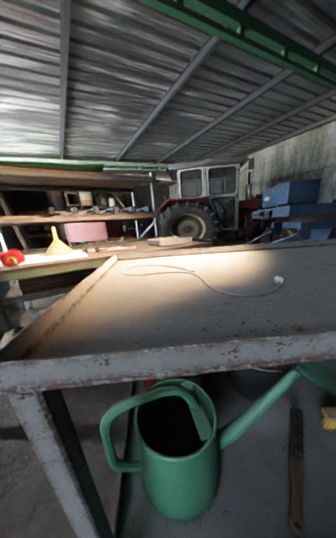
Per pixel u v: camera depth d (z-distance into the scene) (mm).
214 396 667
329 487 428
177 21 1941
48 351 191
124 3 1729
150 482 394
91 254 881
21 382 145
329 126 4663
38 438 172
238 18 1764
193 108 3540
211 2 1613
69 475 192
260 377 580
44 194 8537
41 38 1958
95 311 276
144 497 430
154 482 380
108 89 2803
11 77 2420
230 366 157
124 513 408
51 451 179
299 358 159
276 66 2709
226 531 376
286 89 3273
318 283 332
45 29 1900
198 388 476
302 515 382
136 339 202
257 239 2547
